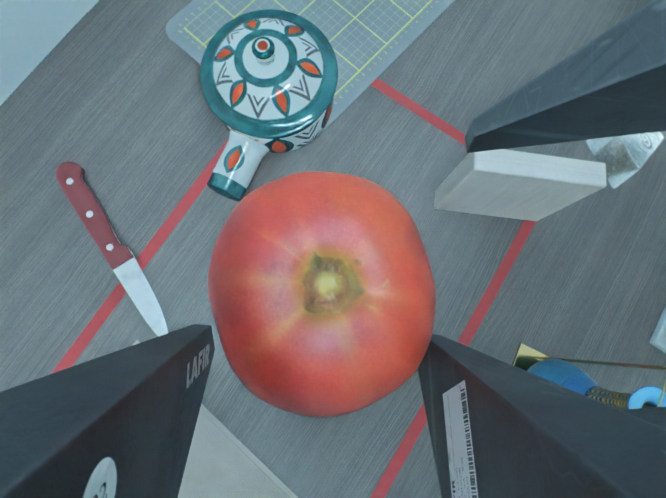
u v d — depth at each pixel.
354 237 0.100
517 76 0.525
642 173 0.515
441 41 0.524
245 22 0.422
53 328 0.424
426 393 0.121
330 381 0.095
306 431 0.427
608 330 0.474
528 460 0.065
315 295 0.101
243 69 0.395
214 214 0.460
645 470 0.051
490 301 0.468
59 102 0.468
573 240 0.490
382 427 0.434
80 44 0.483
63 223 0.444
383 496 0.422
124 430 0.066
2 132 0.457
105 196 0.453
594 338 0.471
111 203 0.453
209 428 0.416
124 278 0.434
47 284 0.432
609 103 0.103
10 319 0.422
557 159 0.376
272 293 0.097
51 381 0.070
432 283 0.114
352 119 0.495
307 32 0.422
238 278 0.099
